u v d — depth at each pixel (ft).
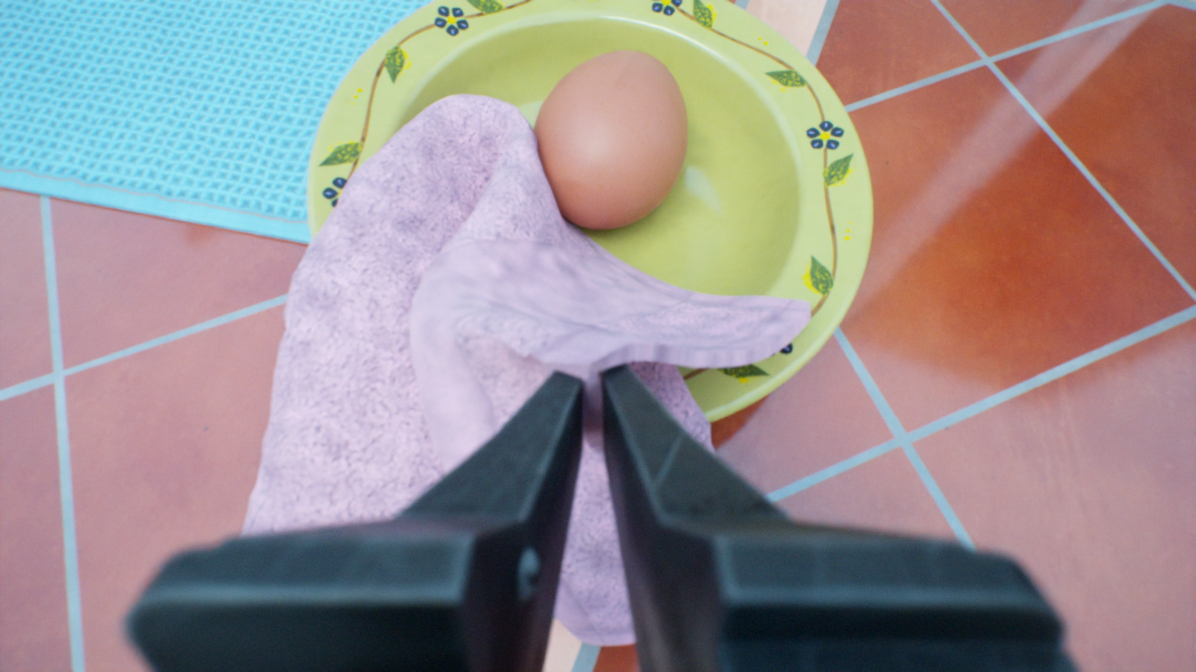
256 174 0.890
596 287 0.653
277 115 0.933
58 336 0.800
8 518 0.711
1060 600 0.679
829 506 0.718
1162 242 0.860
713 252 0.804
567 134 0.672
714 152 0.846
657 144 0.681
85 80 0.959
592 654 0.657
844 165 0.725
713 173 0.844
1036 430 0.754
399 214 0.615
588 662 0.654
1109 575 0.689
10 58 0.977
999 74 0.981
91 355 0.790
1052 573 0.690
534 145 0.676
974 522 0.711
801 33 1.015
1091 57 0.996
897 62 0.991
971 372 0.784
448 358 0.477
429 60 0.763
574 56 0.849
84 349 0.793
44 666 0.652
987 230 0.867
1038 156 0.918
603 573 0.555
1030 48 1.003
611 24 0.818
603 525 0.521
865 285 0.832
